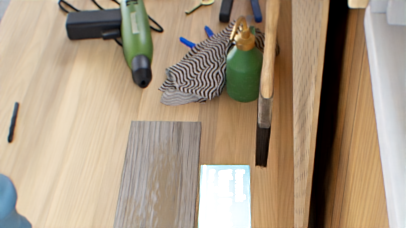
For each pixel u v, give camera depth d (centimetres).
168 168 124.0
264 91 76.2
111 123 134.6
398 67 43.5
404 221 35.2
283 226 117.8
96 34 149.2
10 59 147.6
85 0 162.5
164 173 123.1
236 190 52.4
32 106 137.7
